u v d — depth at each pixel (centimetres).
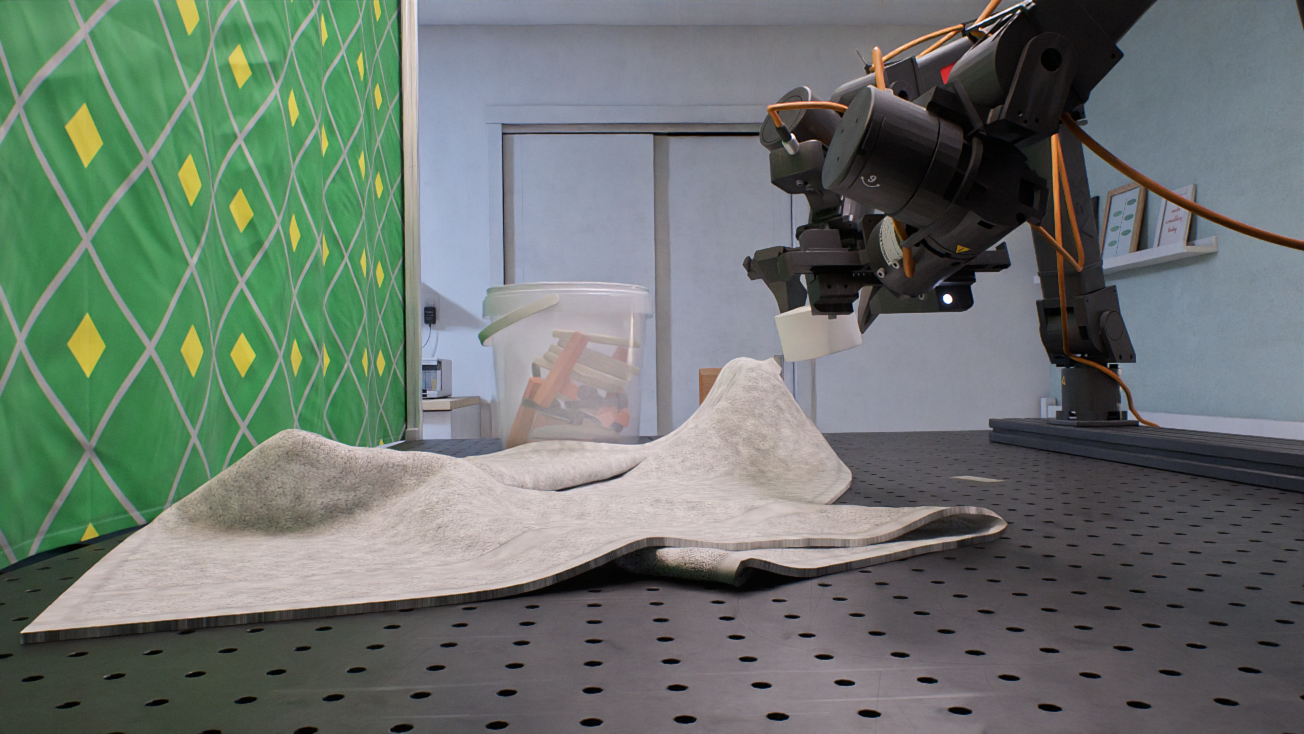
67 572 45.1
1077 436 98.9
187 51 67.2
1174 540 49.7
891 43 389.5
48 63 51.6
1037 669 28.6
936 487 74.0
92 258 55.6
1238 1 271.3
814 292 61.8
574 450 98.6
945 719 24.6
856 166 50.9
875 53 63.9
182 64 66.4
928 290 61.3
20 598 39.8
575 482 72.7
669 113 384.5
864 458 99.9
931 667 28.9
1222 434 87.4
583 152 386.6
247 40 81.2
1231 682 27.1
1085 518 57.5
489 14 372.2
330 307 107.0
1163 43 308.3
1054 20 51.9
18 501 48.2
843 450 110.6
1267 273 260.9
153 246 61.8
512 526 46.3
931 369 389.9
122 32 58.9
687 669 29.0
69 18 53.5
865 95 52.3
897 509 50.7
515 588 38.8
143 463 60.3
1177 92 301.1
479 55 383.0
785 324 73.8
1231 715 24.5
